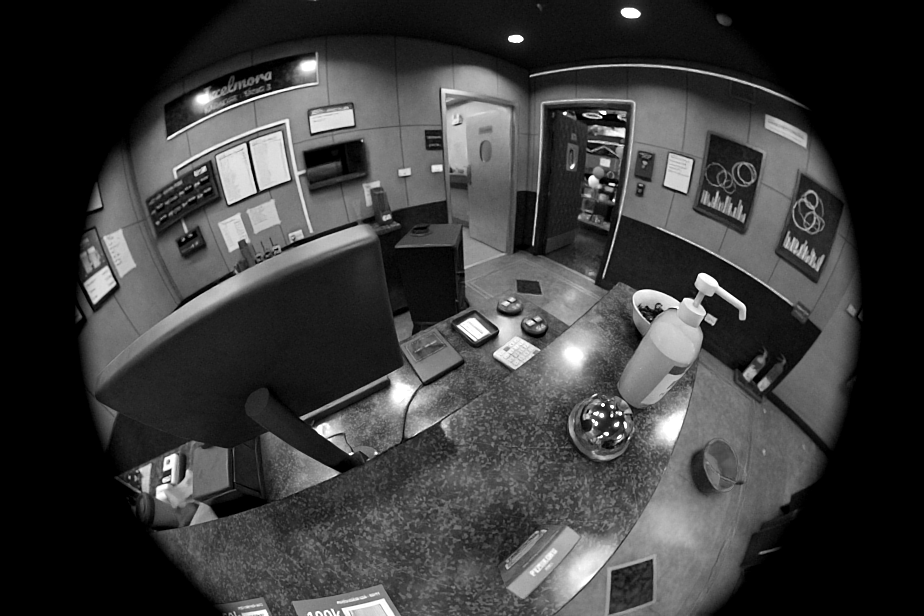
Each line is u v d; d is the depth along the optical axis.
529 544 0.115
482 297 2.355
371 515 0.151
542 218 2.843
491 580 0.101
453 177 3.979
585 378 0.285
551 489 0.173
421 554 0.123
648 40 0.527
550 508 0.157
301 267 0.125
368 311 0.199
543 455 0.206
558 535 0.093
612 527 0.124
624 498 0.146
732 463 0.547
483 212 3.281
